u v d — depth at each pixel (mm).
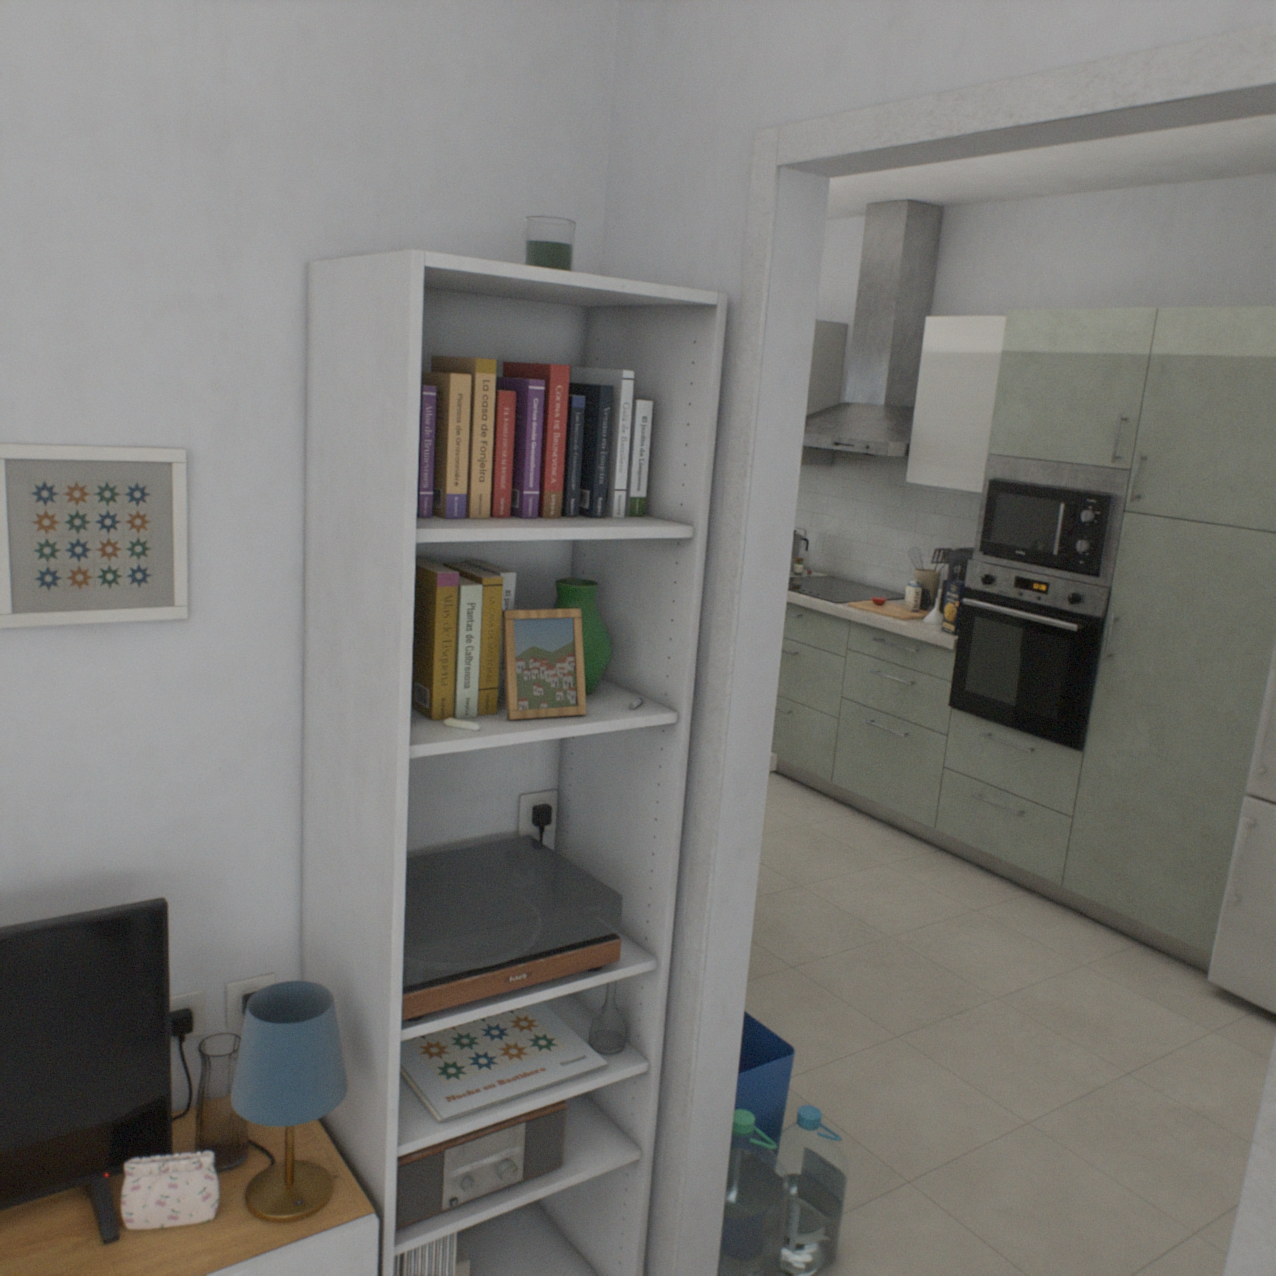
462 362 1693
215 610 1810
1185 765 3758
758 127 1704
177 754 1826
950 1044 3272
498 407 1703
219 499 1776
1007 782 4344
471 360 1669
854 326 5291
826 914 4039
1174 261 4272
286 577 1864
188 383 1713
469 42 1841
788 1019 3339
